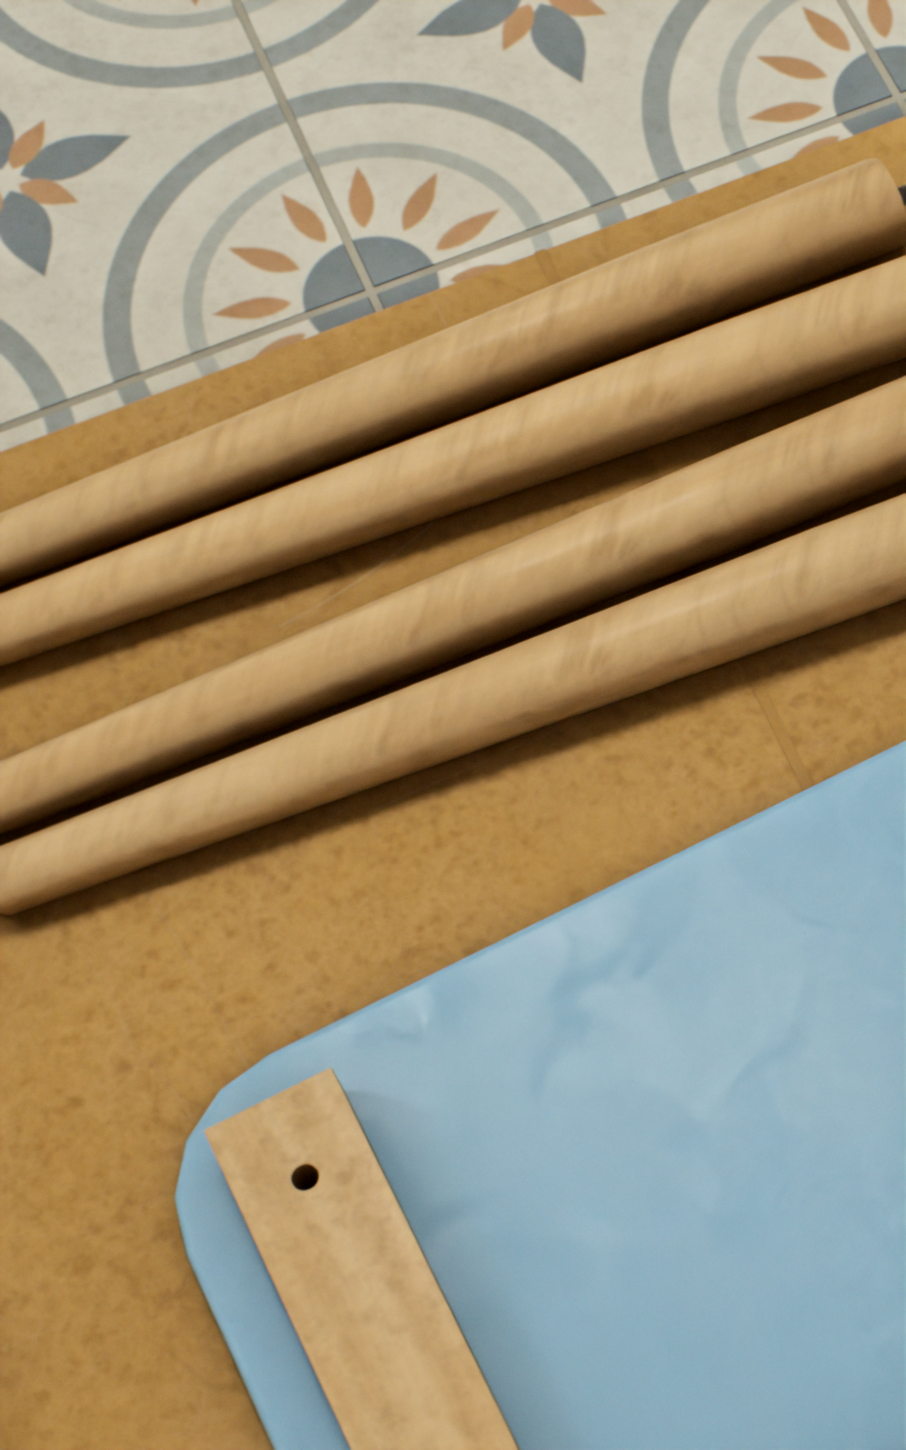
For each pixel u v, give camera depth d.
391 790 0.960
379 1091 0.895
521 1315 0.862
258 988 0.928
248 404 1.031
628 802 0.958
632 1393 0.851
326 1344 0.836
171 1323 0.878
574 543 0.967
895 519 0.967
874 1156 0.884
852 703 0.974
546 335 1.009
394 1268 0.846
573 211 1.078
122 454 1.022
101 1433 0.863
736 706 0.974
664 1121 0.890
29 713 0.975
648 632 0.952
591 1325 0.860
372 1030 0.904
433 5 1.124
